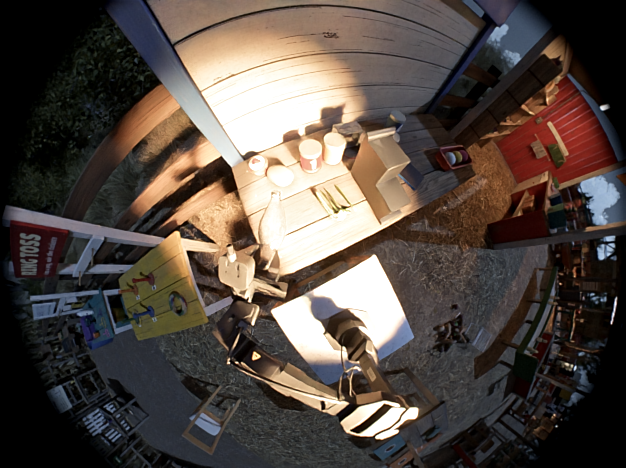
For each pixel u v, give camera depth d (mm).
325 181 567
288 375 162
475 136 1088
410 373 1029
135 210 551
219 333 177
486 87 559
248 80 271
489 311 1217
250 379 1092
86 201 226
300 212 541
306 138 591
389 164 348
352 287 582
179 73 141
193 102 233
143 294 675
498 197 1495
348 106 521
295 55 243
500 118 653
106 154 208
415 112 660
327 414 1020
